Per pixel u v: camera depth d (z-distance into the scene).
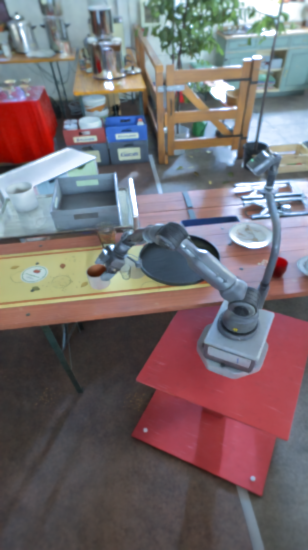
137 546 1.296
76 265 1.374
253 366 1.034
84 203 1.718
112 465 1.499
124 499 1.405
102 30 3.223
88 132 3.412
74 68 4.947
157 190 3.231
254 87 3.137
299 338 1.234
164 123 3.271
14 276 1.336
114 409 1.684
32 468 1.500
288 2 4.673
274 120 4.485
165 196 2.506
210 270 0.883
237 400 1.070
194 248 0.889
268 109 4.802
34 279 1.318
